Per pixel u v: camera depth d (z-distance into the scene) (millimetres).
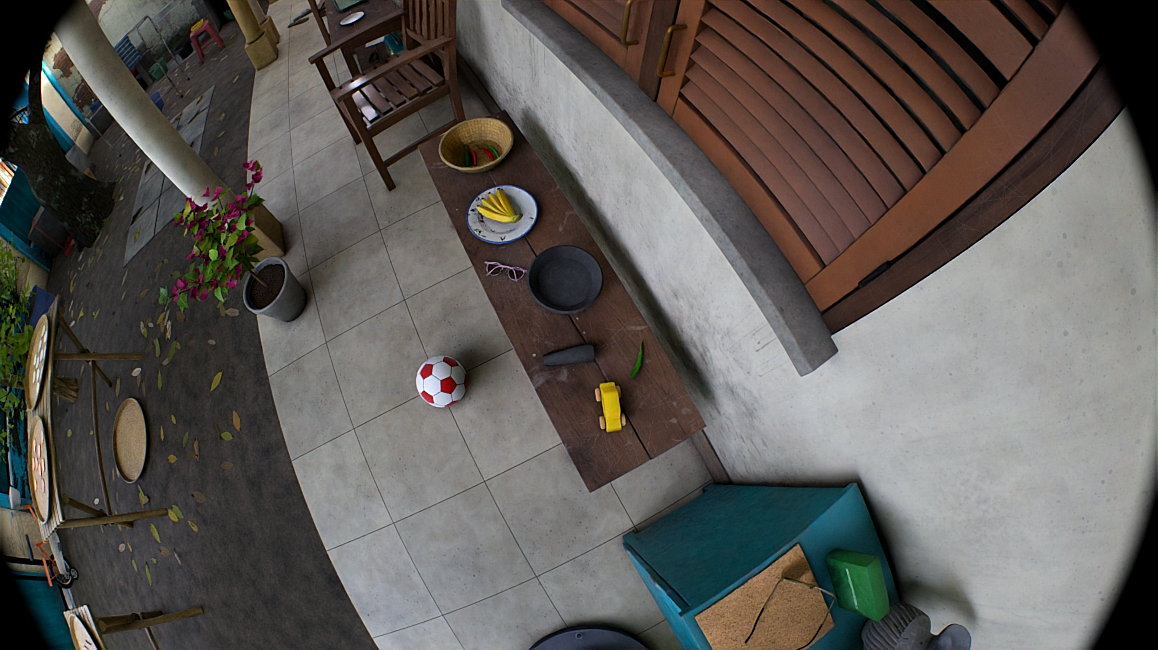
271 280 1417
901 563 555
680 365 1294
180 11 2180
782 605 549
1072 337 174
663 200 916
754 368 883
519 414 1499
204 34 2799
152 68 2358
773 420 891
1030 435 252
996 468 315
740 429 1079
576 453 1029
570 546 1360
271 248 1577
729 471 1278
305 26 2431
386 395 1500
